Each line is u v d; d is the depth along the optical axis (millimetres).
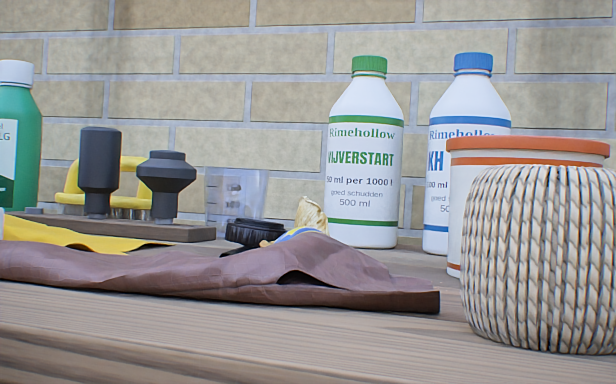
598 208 255
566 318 255
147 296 337
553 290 257
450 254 501
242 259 330
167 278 328
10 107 863
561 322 257
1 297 312
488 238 272
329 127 732
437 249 669
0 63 880
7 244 362
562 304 257
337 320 303
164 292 332
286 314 310
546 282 256
